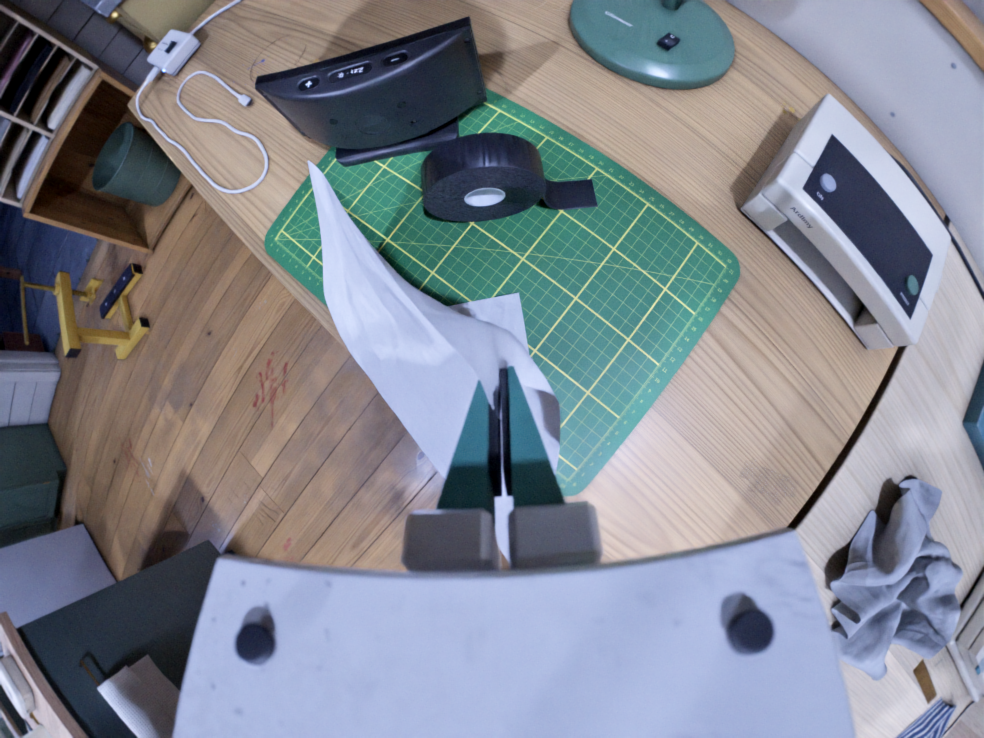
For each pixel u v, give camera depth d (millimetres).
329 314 314
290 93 212
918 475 246
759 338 273
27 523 1061
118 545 1253
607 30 264
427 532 66
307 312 1108
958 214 219
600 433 285
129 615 622
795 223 229
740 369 275
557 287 289
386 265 112
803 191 206
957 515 233
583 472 287
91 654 451
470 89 255
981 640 156
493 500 87
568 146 288
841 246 205
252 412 1133
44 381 1230
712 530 277
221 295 1152
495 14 299
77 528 1229
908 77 169
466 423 89
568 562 60
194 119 341
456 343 96
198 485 1168
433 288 300
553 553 61
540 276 291
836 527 261
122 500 1237
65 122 572
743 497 274
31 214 618
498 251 295
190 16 352
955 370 238
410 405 237
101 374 1253
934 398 244
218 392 1151
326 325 314
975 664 154
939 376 243
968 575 223
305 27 325
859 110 251
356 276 214
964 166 175
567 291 289
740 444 275
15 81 397
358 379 1087
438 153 221
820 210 205
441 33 196
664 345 280
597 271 286
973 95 115
